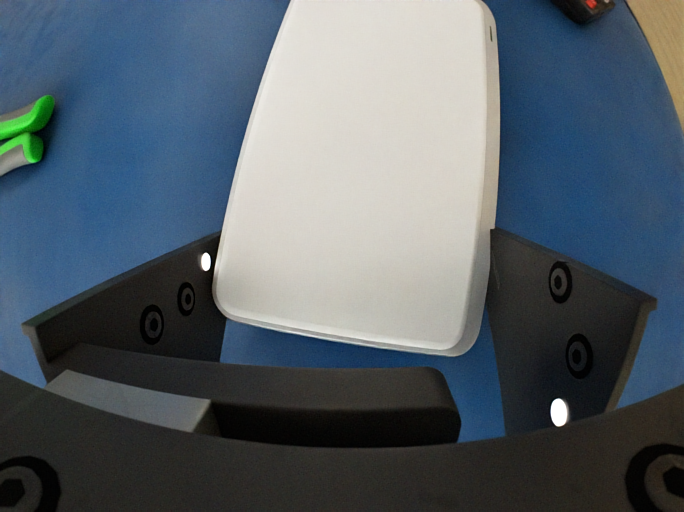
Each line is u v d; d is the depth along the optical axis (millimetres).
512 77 132
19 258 117
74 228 120
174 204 123
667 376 121
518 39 134
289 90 86
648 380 121
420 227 85
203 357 77
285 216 84
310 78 87
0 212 118
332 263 83
